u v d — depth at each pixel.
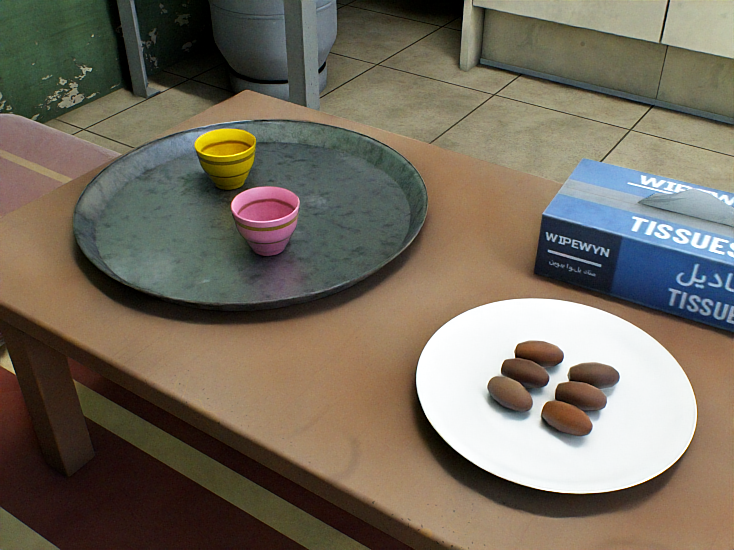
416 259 0.764
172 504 0.905
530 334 0.665
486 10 1.847
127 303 0.712
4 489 0.922
